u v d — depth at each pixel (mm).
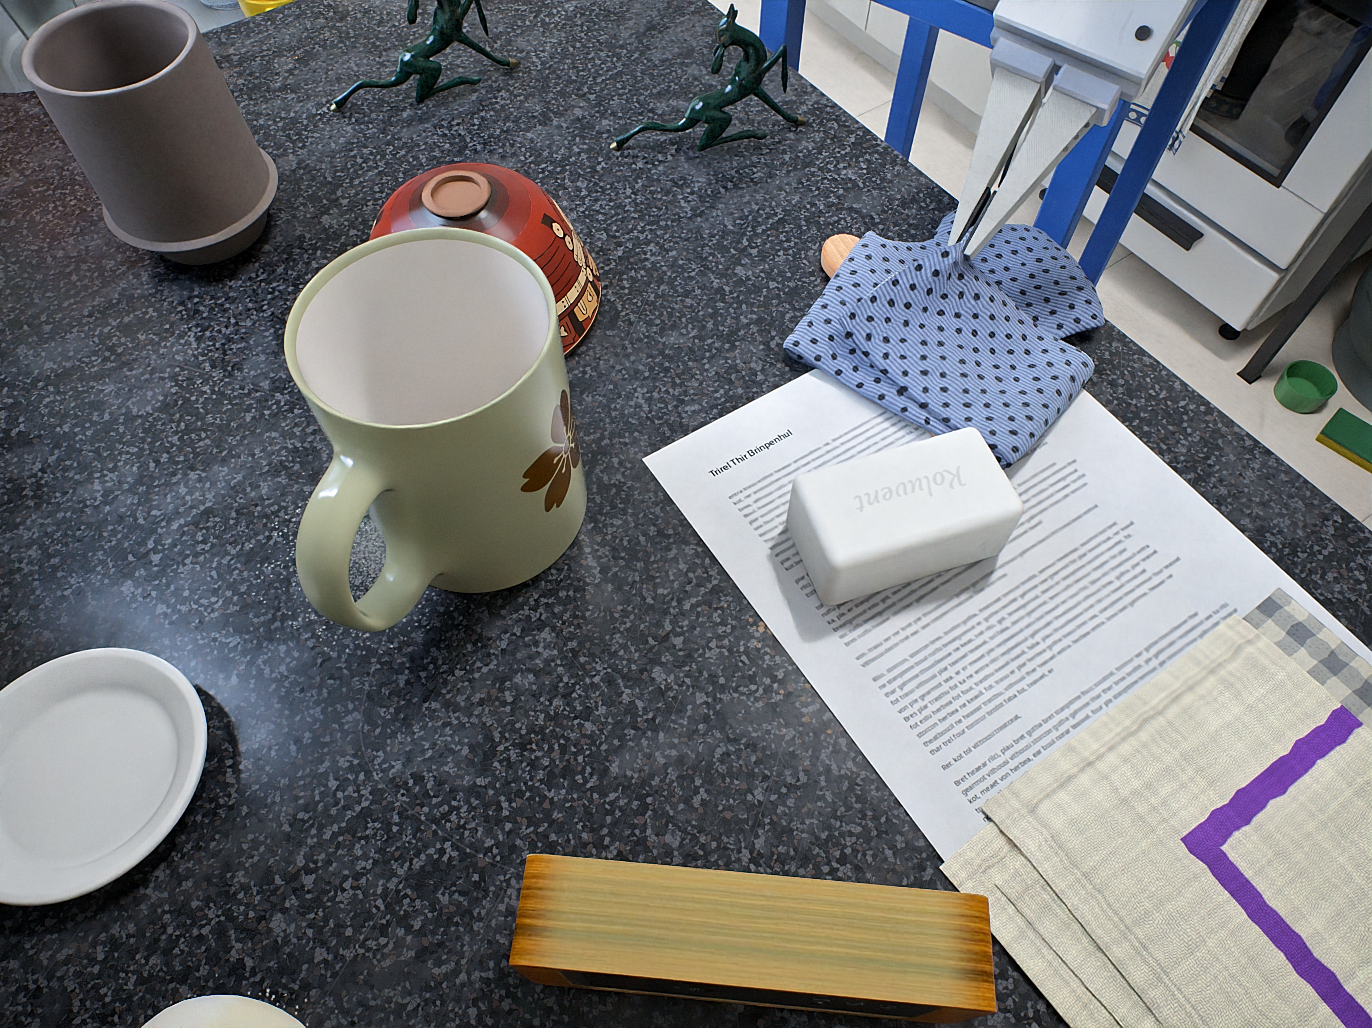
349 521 320
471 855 361
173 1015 312
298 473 452
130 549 431
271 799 372
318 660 403
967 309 475
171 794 361
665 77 611
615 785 375
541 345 394
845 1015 333
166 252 507
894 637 407
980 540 403
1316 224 1384
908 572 407
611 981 311
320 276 352
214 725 388
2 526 437
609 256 527
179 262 523
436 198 451
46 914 351
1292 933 339
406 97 601
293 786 375
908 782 375
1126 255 1793
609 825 367
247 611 415
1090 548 430
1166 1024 326
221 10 980
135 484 449
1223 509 442
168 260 526
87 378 482
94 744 378
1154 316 1713
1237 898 344
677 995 331
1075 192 692
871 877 357
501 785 375
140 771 372
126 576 424
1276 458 457
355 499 322
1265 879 348
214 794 373
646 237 535
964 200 461
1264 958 334
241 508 442
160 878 357
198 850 362
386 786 375
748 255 528
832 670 399
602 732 386
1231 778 367
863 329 469
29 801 366
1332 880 348
